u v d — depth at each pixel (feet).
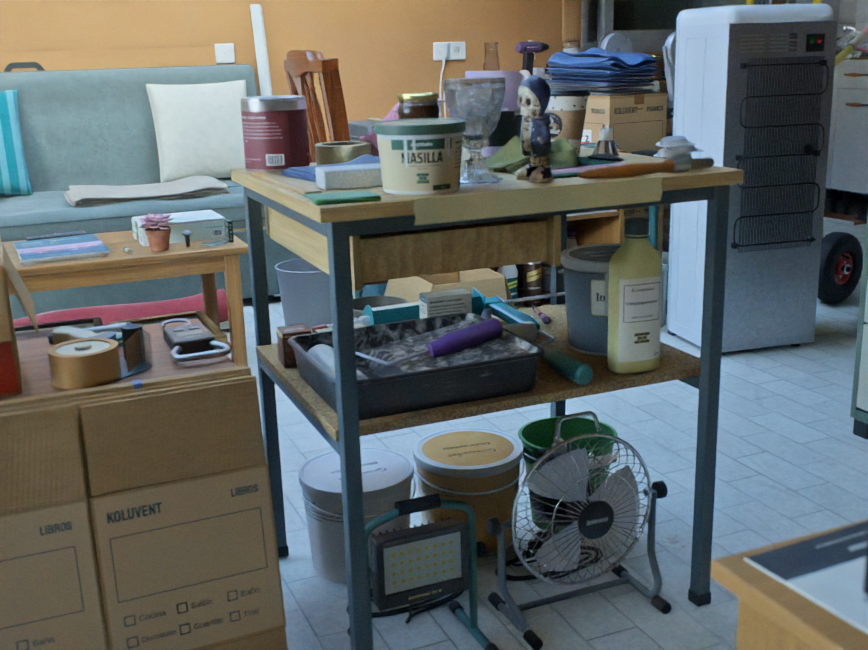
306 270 11.137
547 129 4.796
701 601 5.736
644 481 7.403
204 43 14.759
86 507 4.467
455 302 5.956
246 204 5.853
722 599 5.810
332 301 4.485
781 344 10.387
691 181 4.994
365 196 4.385
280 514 6.377
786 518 6.766
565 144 5.417
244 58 15.032
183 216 9.941
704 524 5.614
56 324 10.117
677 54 10.308
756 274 10.098
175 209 12.199
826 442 8.014
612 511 5.463
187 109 13.774
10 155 12.980
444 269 4.760
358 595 4.845
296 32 15.241
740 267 10.030
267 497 4.813
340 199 4.356
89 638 4.516
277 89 15.332
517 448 6.458
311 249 5.125
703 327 5.357
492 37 16.496
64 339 5.226
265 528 4.820
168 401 4.587
